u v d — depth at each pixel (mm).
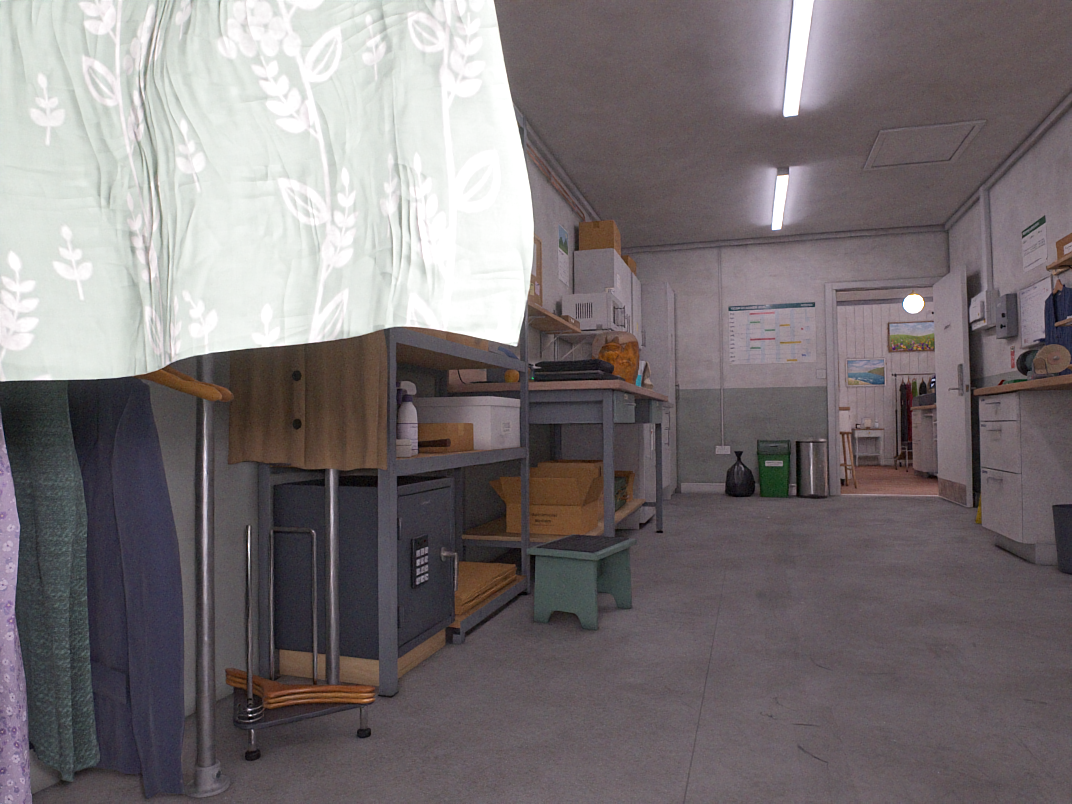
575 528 3129
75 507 891
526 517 2935
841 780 1353
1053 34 3287
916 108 4125
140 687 958
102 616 997
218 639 1793
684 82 3830
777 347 7009
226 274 184
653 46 3458
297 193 189
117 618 983
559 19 3220
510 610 2680
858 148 4748
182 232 187
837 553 3774
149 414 987
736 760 1449
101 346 205
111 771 1398
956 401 5911
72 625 895
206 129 190
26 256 201
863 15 3171
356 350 1620
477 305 153
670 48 3477
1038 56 3496
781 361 6994
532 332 4472
